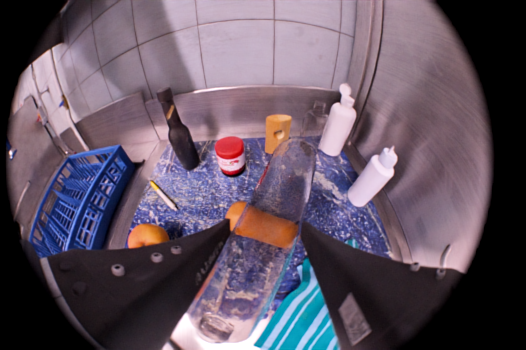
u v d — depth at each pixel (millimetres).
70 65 158
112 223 227
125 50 236
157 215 259
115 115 365
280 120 314
